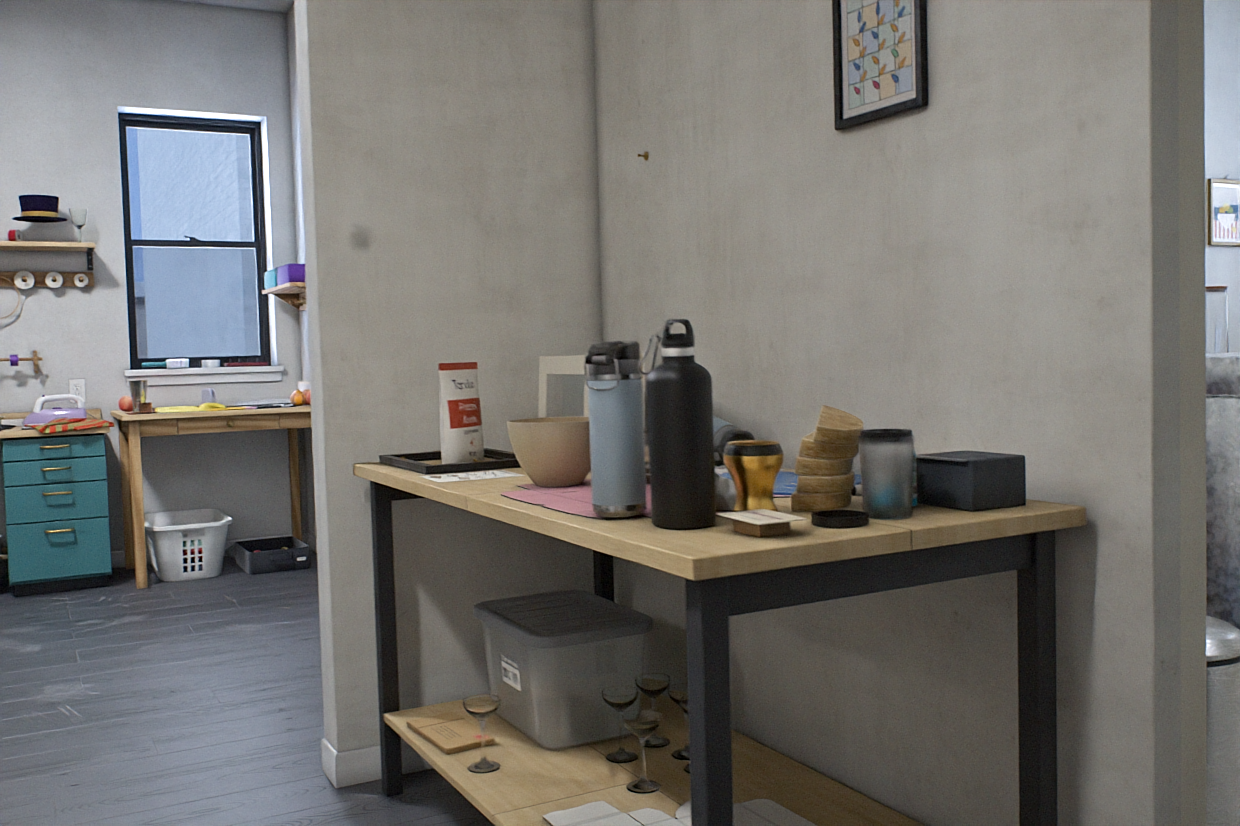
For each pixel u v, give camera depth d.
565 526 1.634
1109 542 1.644
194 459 5.920
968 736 1.910
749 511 1.540
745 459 1.590
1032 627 1.658
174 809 2.604
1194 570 1.627
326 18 2.649
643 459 1.654
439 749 2.372
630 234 2.857
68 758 2.963
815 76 2.183
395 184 2.739
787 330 2.300
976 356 1.854
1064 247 1.689
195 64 5.864
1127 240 1.593
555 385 2.957
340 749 2.717
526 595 2.702
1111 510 1.638
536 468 2.024
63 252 5.600
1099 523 1.658
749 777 2.174
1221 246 4.873
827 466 1.671
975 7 1.819
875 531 1.480
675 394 1.516
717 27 2.469
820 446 1.668
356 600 2.725
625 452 1.629
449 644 2.840
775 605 1.437
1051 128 1.699
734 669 2.533
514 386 2.903
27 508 5.044
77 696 3.519
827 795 2.076
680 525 1.533
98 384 5.693
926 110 1.926
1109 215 1.617
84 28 5.614
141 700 3.459
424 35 2.762
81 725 3.233
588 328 2.998
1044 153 1.713
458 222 2.818
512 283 2.891
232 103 5.956
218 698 3.458
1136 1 1.562
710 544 1.417
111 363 5.718
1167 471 1.591
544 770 2.242
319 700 3.410
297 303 5.963
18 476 5.024
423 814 2.537
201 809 2.600
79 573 5.152
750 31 2.363
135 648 4.096
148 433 5.195
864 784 2.156
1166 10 1.561
